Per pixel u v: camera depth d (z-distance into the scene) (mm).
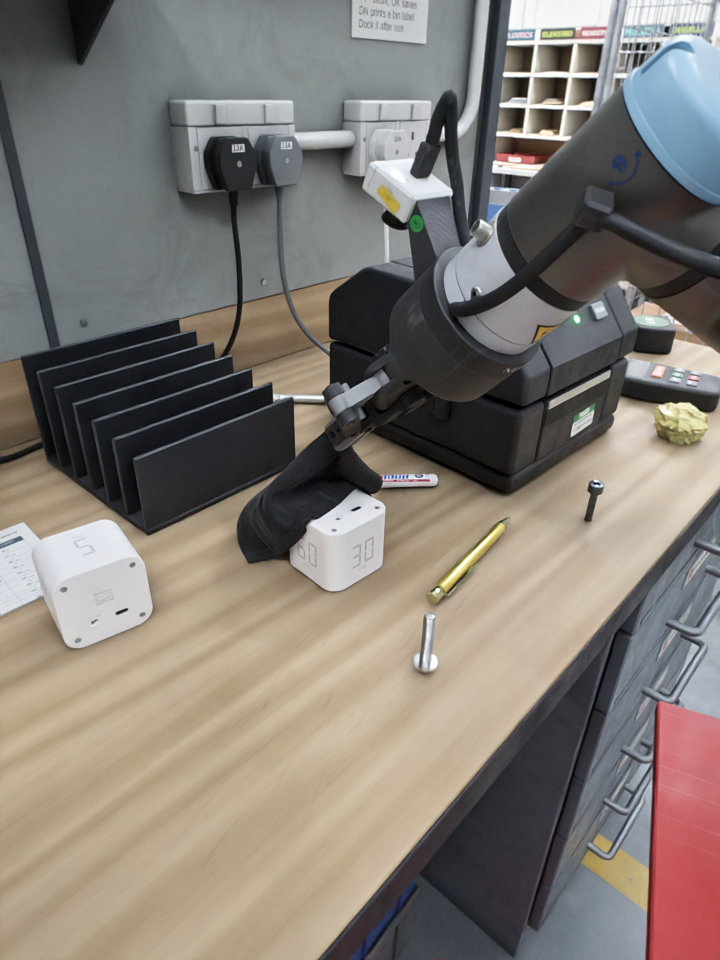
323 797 352
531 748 855
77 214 640
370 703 406
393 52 864
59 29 572
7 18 542
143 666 428
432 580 509
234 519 574
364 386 381
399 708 403
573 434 662
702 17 3700
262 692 412
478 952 1085
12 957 285
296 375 861
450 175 362
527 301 308
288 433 632
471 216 1124
